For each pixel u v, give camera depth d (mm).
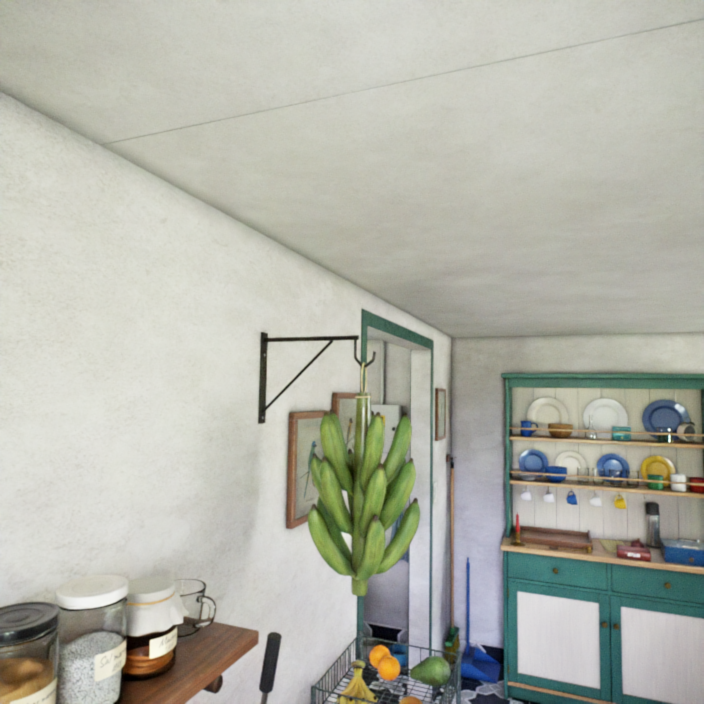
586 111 772
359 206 1180
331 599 1793
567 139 857
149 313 1011
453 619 3532
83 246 872
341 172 1000
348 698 1579
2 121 747
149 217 1013
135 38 628
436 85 714
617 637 2955
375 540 1113
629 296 2172
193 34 620
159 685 801
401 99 749
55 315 822
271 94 742
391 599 3866
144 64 678
